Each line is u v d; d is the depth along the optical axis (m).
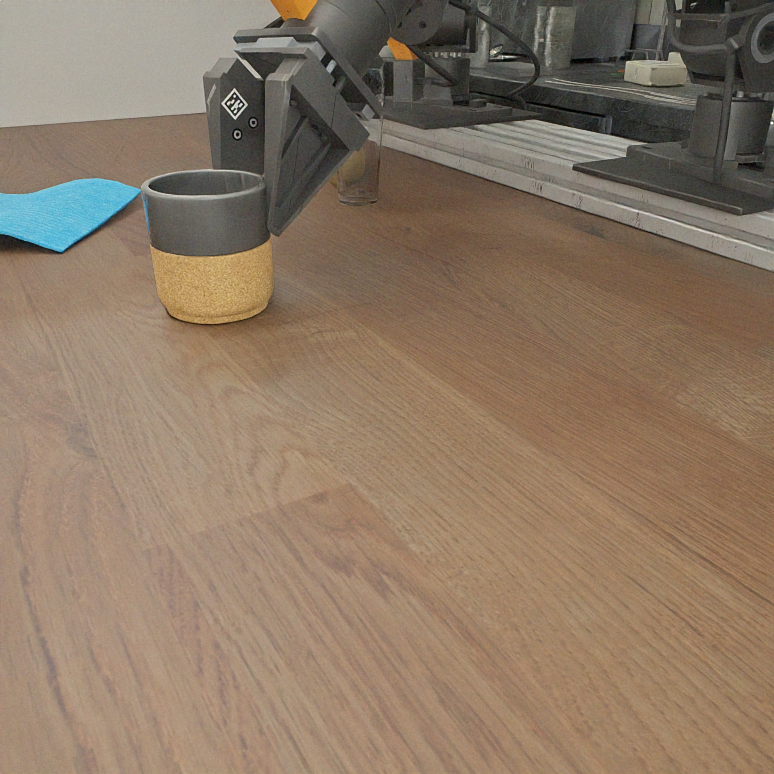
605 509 0.326
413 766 0.218
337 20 0.490
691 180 0.673
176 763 0.219
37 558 0.296
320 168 0.504
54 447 0.367
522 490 0.338
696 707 0.237
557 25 2.006
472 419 0.393
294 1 0.481
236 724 0.230
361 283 0.570
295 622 0.267
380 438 0.376
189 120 1.243
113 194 0.750
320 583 0.285
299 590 0.281
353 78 0.482
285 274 0.587
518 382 0.430
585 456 0.363
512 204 0.778
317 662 0.252
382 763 0.219
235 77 0.516
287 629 0.264
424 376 0.436
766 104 0.649
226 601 0.276
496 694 0.241
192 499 0.331
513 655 0.255
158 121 1.232
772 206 0.608
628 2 2.240
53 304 0.530
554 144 0.854
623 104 1.547
